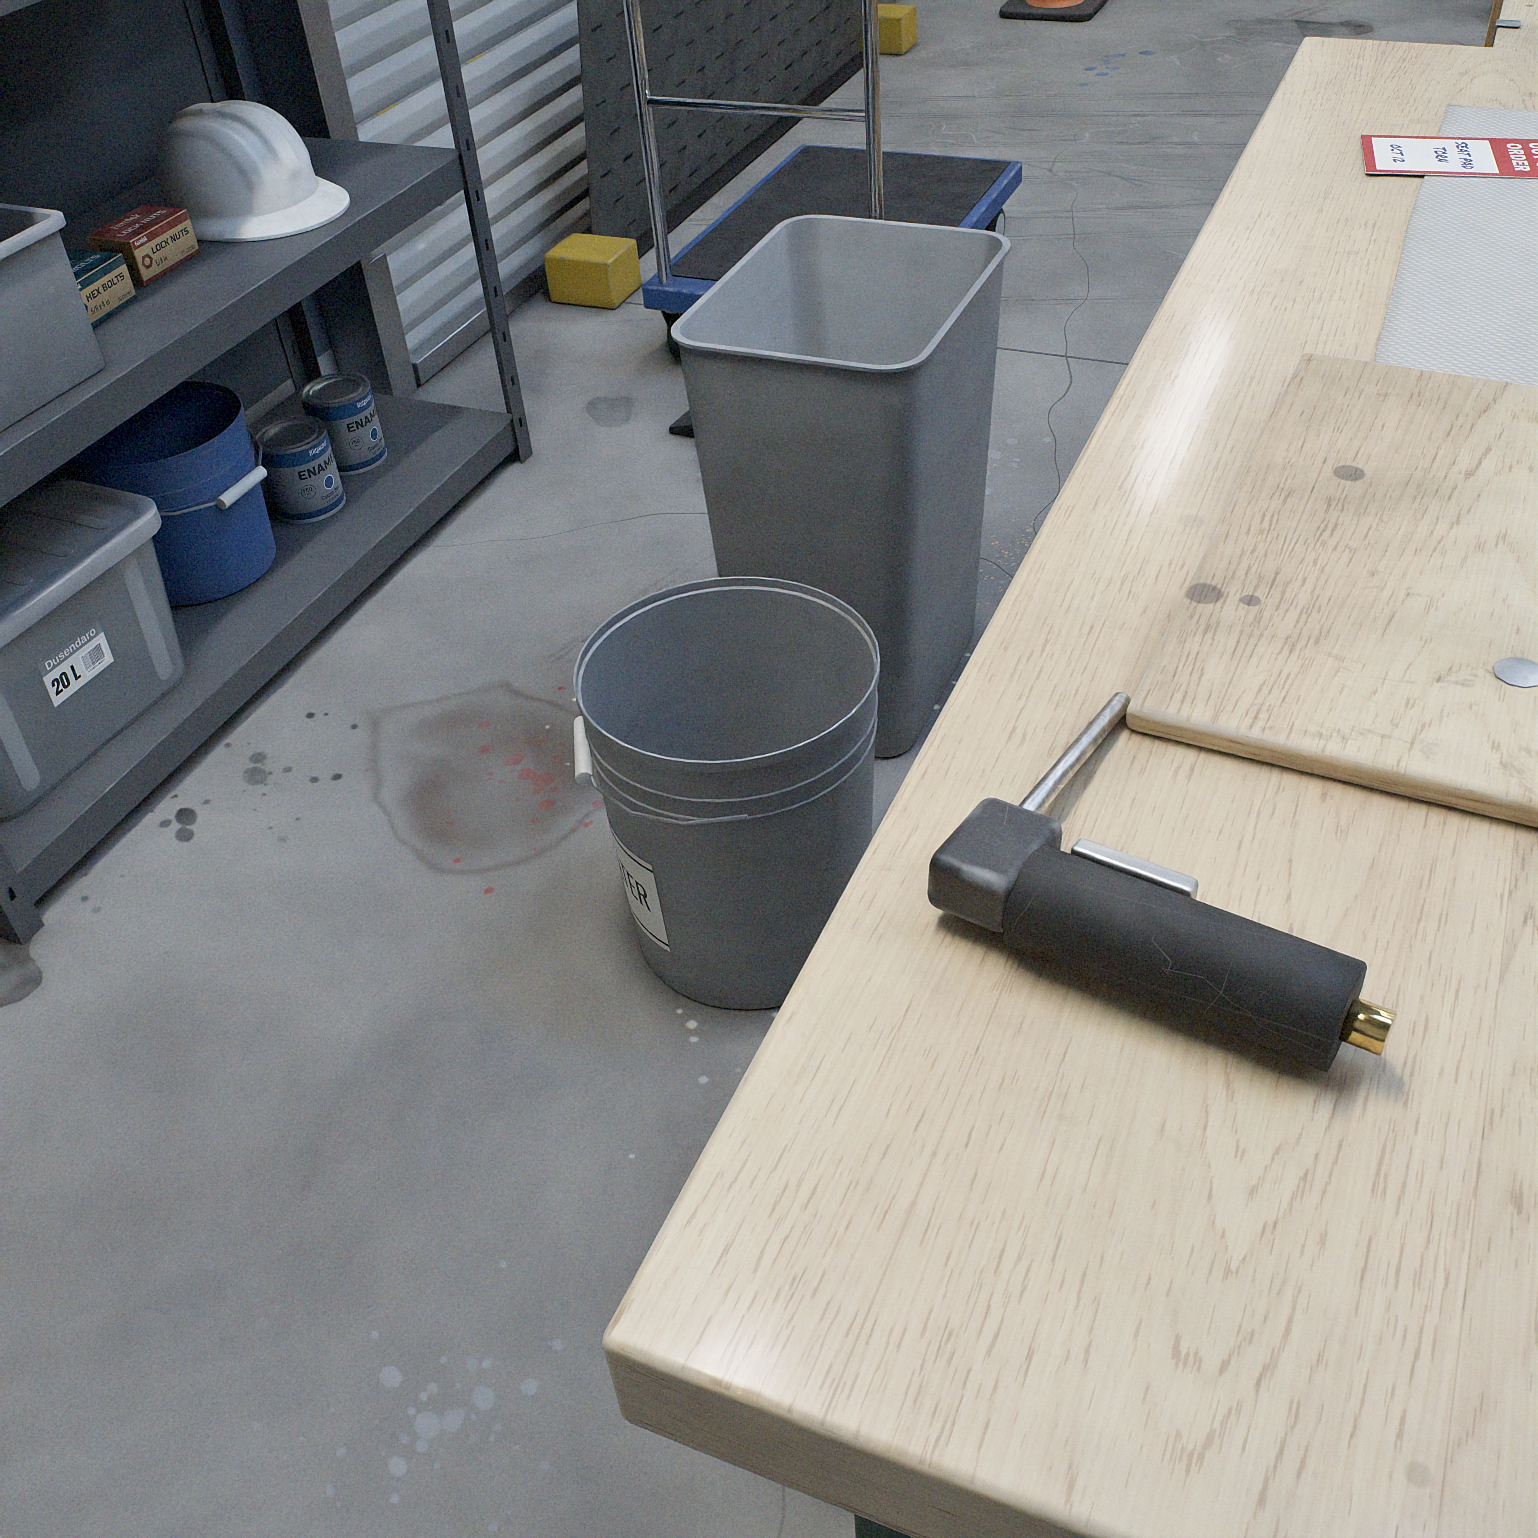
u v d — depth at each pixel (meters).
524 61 2.955
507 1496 1.262
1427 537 0.617
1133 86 3.829
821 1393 0.377
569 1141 1.528
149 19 2.216
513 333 2.973
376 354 2.716
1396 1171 0.412
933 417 1.661
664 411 2.683
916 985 0.474
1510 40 2.096
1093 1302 0.390
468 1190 1.493
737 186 3.487
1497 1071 0.434
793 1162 0.428
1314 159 0.970
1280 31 4.098
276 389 2.641
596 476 2.528
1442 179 0.929
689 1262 0.407
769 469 1.700
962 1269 0.400
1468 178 0.928
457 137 2.265
